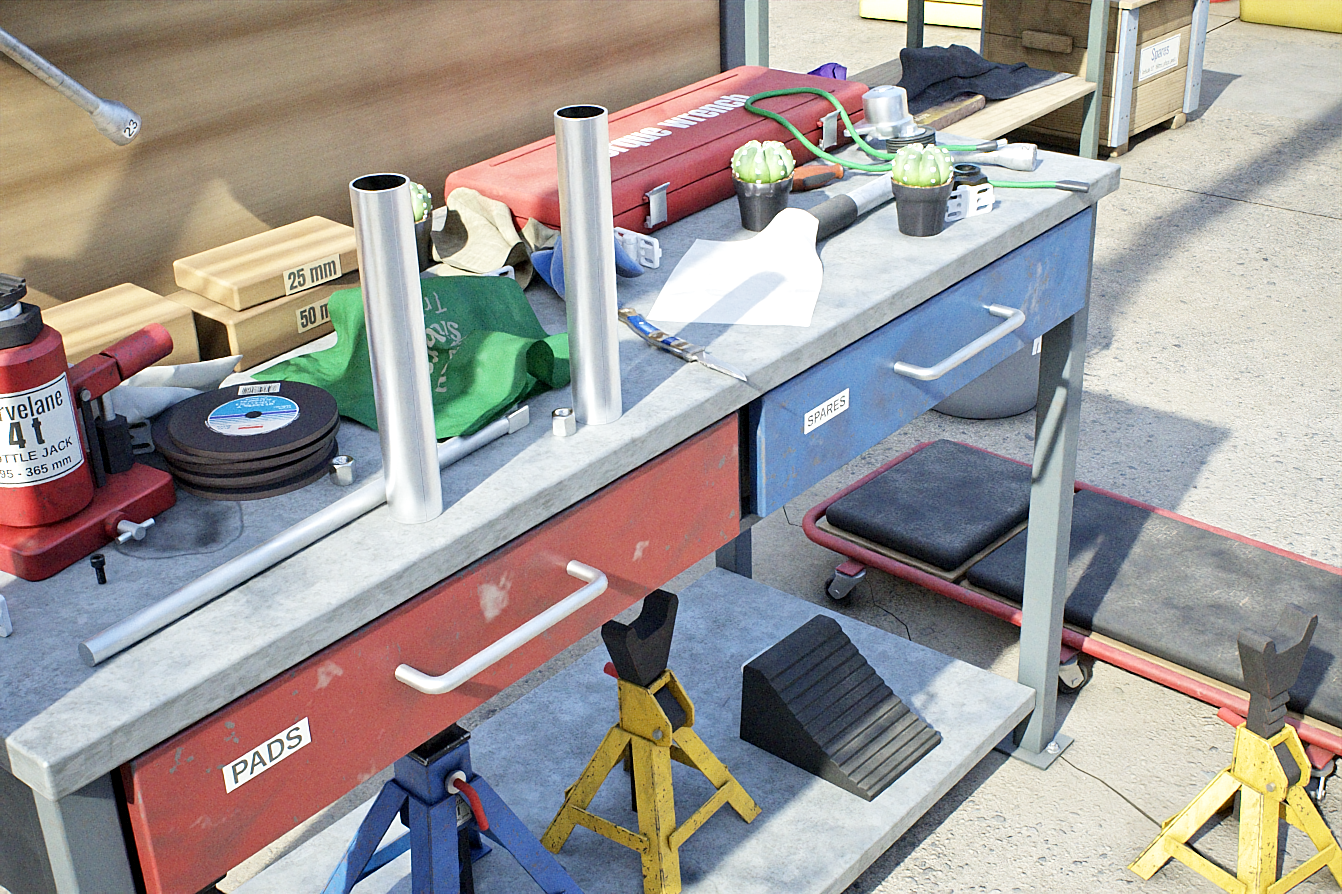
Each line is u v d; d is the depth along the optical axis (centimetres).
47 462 118.0
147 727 104.6
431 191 184.3
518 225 171.9
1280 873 204.1
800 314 155.8
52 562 118.3
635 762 190.3
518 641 124.5
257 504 127.1
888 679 224.6
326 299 154.3
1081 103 449.4
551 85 194.3
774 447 152.2
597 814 202.0
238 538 122.6
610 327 133.9
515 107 190.8
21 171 146.6
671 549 143.9
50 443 117.7
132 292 146.3
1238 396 320.8
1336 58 533.8
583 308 132.6
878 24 596.0
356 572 117.8
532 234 170.5
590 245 130.3
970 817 215.3
